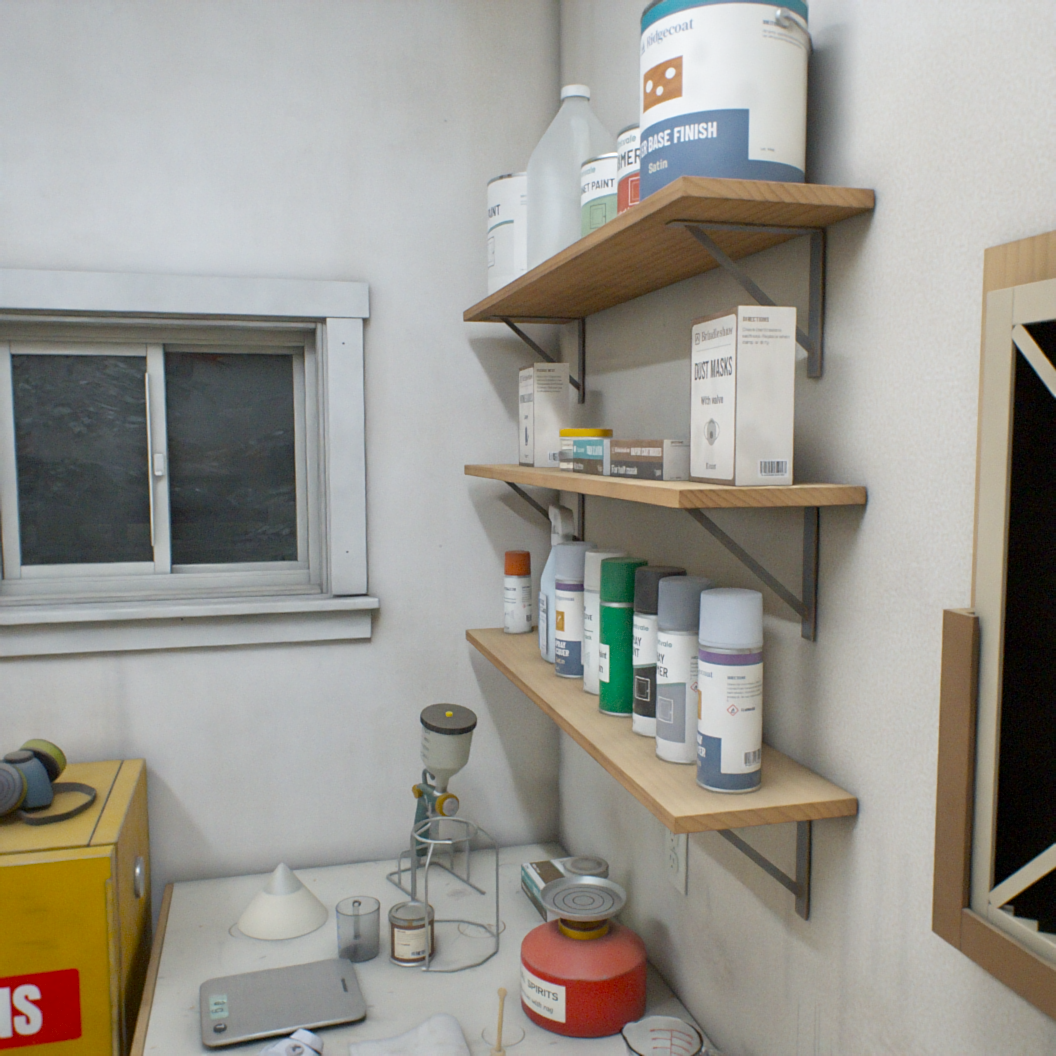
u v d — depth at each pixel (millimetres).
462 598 1976
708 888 1376
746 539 1243
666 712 1127
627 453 1198
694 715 1117
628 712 1314
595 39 1729
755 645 1019
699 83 969
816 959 1110
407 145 1873
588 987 1373
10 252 1721
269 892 1696
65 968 1413
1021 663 767
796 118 992
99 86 1733
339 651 1924
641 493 1030
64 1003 1416
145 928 1761
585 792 1892
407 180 1878
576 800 1948
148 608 1788
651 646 1214
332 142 1839
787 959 1172
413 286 1898
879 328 969
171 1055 1347
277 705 1903
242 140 1799
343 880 1881
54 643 1777
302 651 1906
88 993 1424
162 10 1748
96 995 1427
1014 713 772
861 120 988
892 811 969
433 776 1837
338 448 1872
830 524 1060
